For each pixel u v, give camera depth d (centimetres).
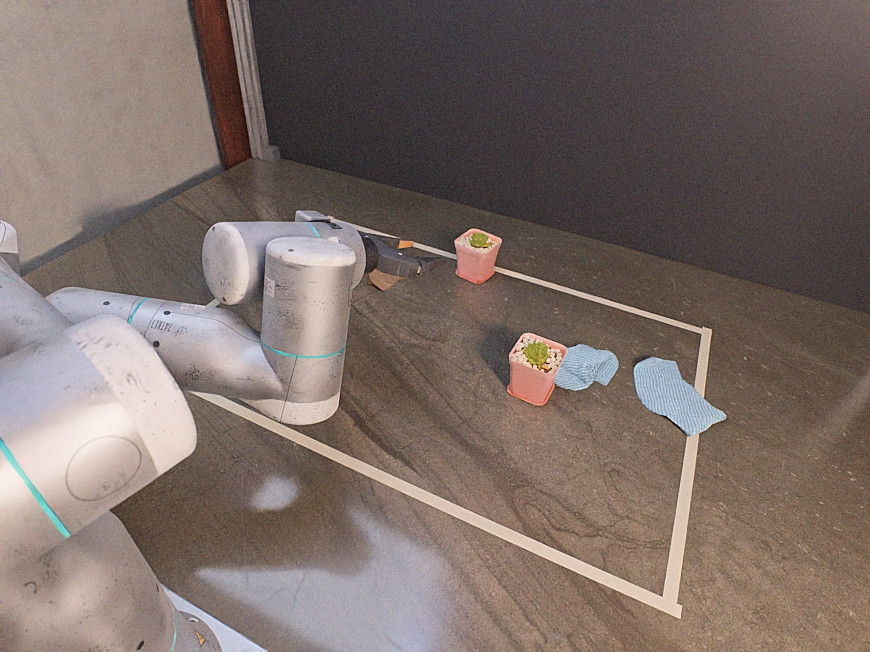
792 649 62.1
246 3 137.9
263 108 155.8
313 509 74.0
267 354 61.6
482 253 111.0
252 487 76.1
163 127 163.4
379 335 102.6
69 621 34.9
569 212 133.3
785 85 99.4
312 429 84.6
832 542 73.1
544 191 133.1
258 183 150.0
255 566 67.4
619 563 69.8
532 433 86.0
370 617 63.4
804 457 84.4
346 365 96.0
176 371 60.5
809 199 108.4
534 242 131.9
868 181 102.0
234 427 84.2
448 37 121.9
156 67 154.8
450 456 81.9
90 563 37.2
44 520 30.2
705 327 109.1
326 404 64.5
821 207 108.2
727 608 65.7
